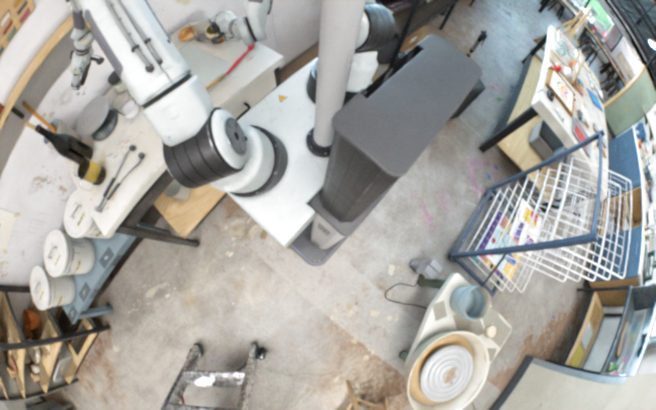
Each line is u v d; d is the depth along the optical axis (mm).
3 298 560
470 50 1882
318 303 1502
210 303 1476
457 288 1108
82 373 1274
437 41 279
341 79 342
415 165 1705
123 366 1337
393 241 1593
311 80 580
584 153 970
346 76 342
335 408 1362
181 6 804
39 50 349
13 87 322
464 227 1628
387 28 439
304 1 1374
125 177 738
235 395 1357
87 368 1293
